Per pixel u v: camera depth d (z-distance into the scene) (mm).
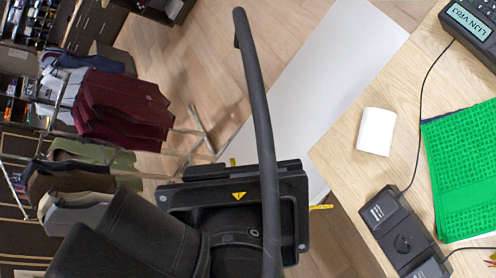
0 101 3905
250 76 87
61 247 89
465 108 466
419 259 454
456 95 490
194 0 3044
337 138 667
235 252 152
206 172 224
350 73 865
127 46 4301
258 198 192
